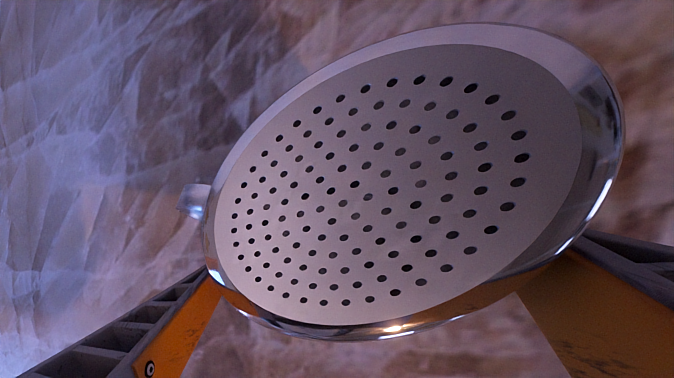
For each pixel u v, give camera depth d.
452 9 0.102
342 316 0.061
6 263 0.313
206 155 0.163
